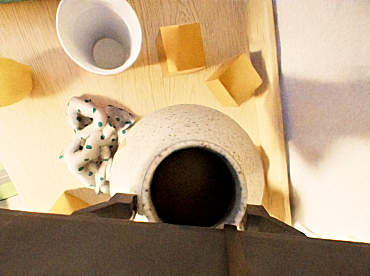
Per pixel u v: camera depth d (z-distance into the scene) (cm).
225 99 33.3
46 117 29.3
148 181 11.3
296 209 40.7
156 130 15.5
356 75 23.3
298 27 28.5
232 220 11.5
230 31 34.2
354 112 24.7
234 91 30.7
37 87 28.2
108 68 30.1
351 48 22.9
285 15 29.9
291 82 32.5
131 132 18.3
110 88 30.8
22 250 6.6
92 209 10.9
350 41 22.8
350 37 22.7
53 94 28.9
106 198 34.5
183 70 27.8
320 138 30.4
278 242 8.1
